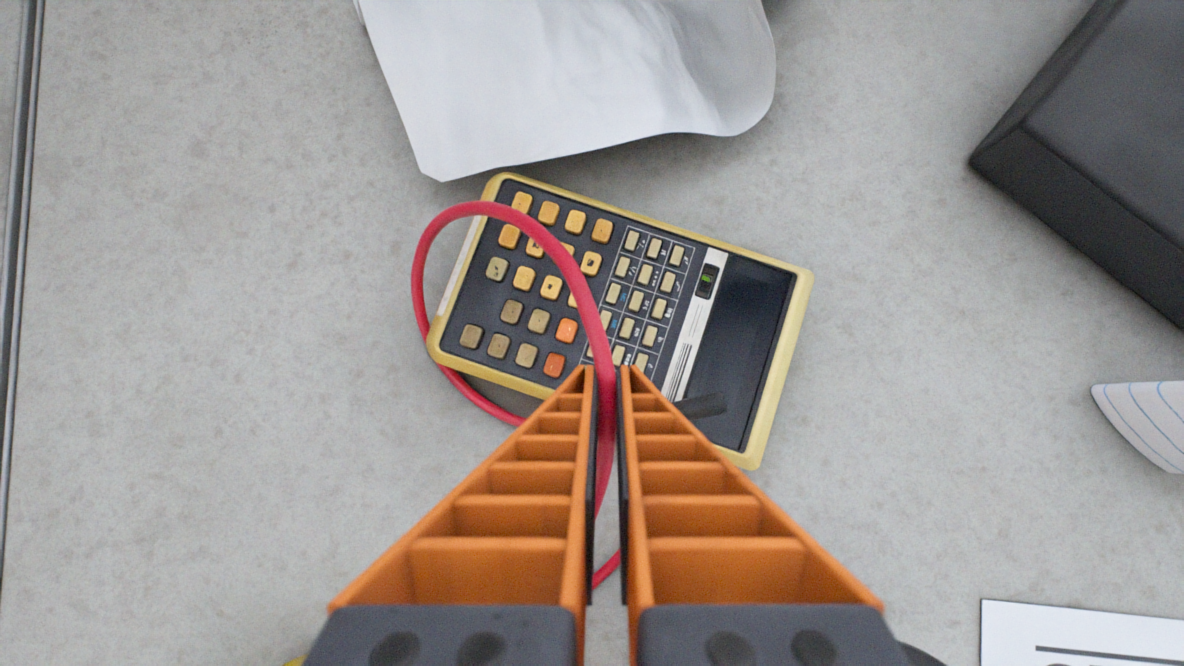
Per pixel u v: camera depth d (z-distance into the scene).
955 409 0.221
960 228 0.232
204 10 0.241
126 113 0.234
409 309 0.224
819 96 0.239
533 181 0.208
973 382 0.223
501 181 0.205
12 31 0.238
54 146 0.231
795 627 0.055
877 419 0.220
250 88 0.236
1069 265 0.230
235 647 0.205
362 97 0.236
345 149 0.233
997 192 0.234
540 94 0.200
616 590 0.210
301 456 0.215
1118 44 0.204
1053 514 0.216
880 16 0.245
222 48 0.238
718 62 0.232
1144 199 0.196
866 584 0.212
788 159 0.235
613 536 0.213
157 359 0.220
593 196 0.232
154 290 0.223
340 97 0.236
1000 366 0.224
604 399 0.124
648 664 0.051
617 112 0.203
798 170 0.234
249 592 0.208
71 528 0.210
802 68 0.241
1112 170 0.197
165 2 0.241
